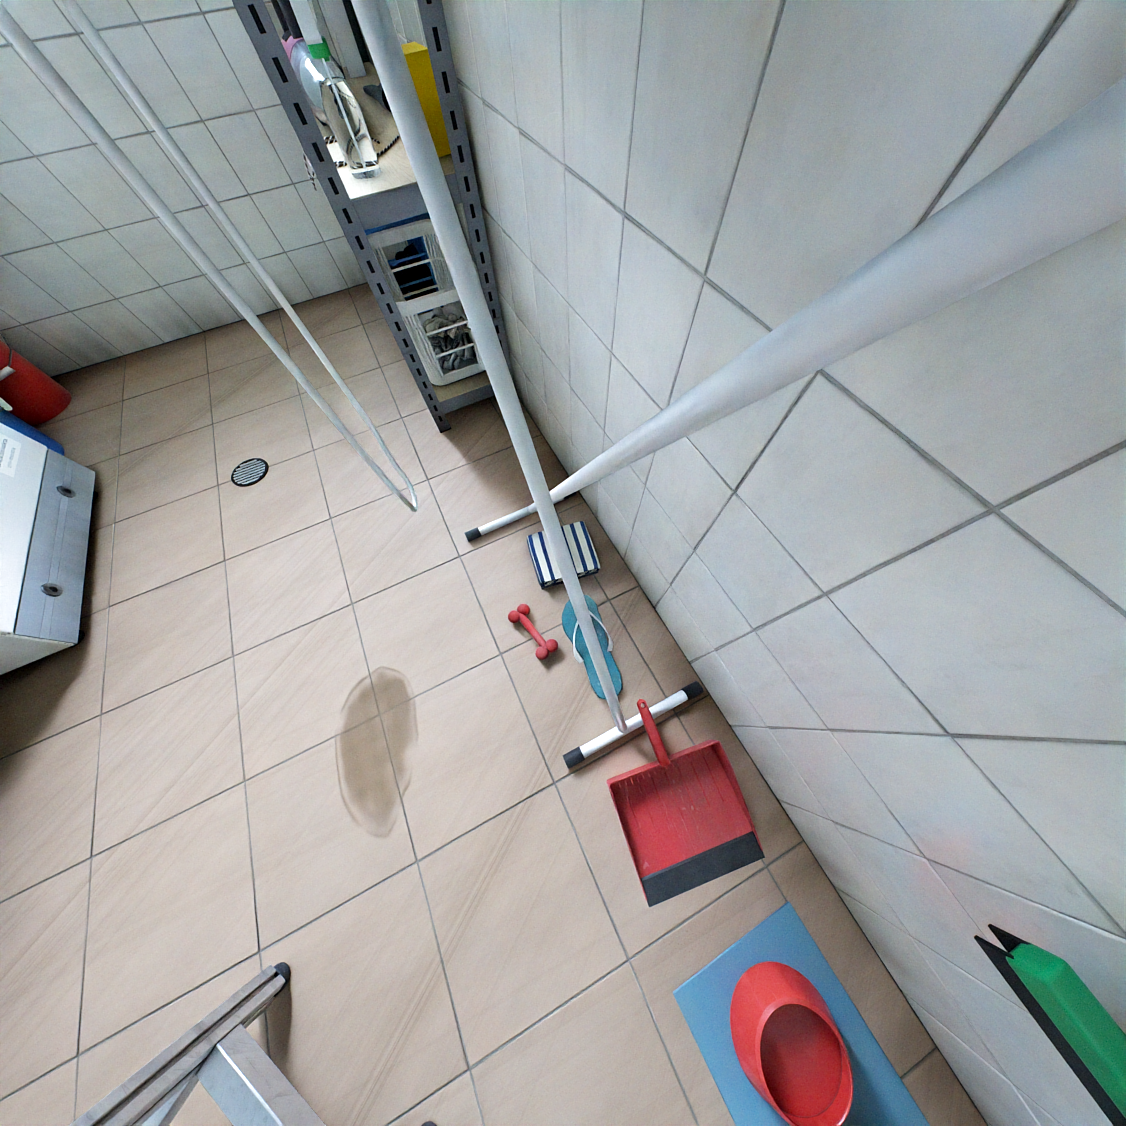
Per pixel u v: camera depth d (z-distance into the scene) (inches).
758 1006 20.37
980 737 10.71
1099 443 6.41
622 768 27.26
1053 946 11.40
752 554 16.57
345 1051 21.54
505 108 19.17
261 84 39.24
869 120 7.26
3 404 38.82
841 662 14.41
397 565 35.45
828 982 21.86
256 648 32.40
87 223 41.48
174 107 38.08
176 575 35.95
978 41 5.79
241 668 31.68
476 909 24.09
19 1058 21.95
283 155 43.73
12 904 25.20
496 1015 21.94
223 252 47.98
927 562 9.87
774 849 24.82
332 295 56.30
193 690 31.03
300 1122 17.28
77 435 45.11
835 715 16.16
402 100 8.94
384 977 22.85
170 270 47.19
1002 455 7.61
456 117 23.11
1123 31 4.79
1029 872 11.06
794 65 7.93
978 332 7.16
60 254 42.38
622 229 15.15
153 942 24.02
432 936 23.59
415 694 30.16
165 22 34.36
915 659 11.44
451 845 25.64
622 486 26.98
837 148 7.88
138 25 33.94
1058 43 5.21
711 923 23.33
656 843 25.09
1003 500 7.91
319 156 21.92
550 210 19.51
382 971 22.97
